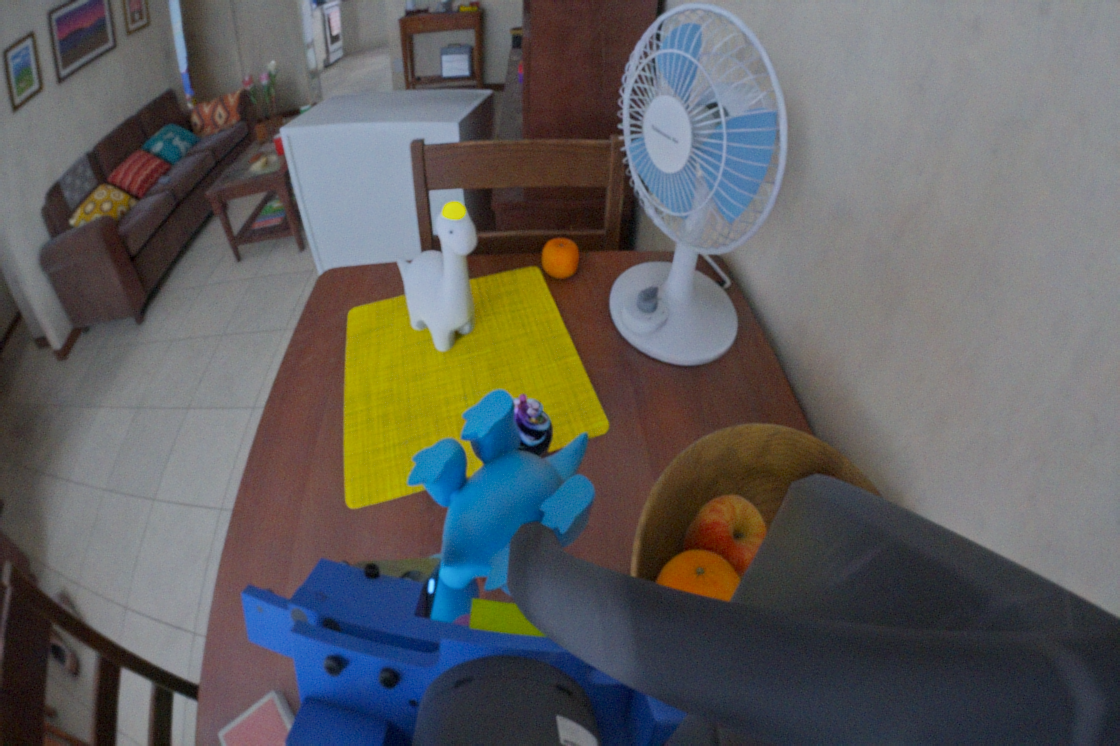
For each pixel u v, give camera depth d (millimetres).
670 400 552
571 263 676
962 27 245
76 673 426
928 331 354
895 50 340
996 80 226
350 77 4627
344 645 96
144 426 1146
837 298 503
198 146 2075
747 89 460
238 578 327
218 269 1848
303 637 92
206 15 2513
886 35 347
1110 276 147
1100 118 130
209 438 1195
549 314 638
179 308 1618
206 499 1045
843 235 481
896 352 402
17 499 616
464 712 84
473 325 597
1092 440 165
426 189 742
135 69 1569
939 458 337
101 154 1329
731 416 542
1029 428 231
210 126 2297
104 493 900
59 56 750
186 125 2193
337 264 1568
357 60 5421
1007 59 207
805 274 570
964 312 306
